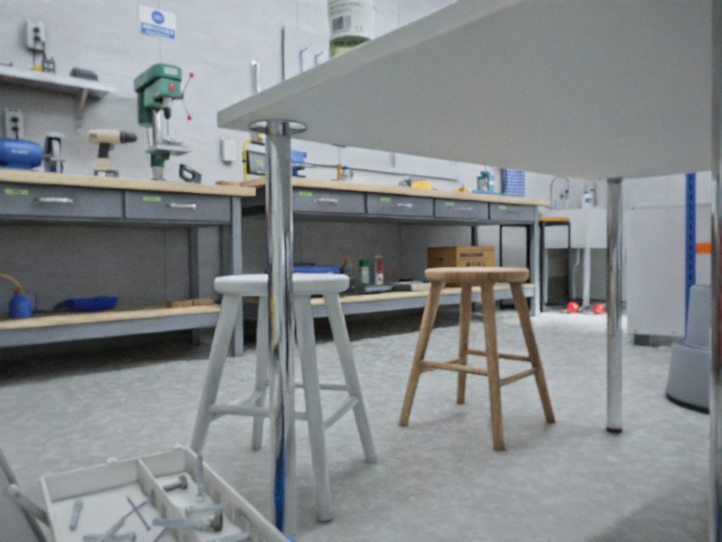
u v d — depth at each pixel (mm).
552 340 3188
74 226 2911
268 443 1514
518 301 1646
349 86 671
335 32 753
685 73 637
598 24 496
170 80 2771
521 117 837
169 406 1895
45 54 2671
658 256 2909
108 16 3003
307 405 1109
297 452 1443
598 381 2183
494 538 1000
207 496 722
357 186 3109
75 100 2906
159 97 2804
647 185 5863
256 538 598
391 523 1059
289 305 869
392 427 1639
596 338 3242
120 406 1903
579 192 6094
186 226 2938
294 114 803
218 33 3403
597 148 1101
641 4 456
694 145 1082
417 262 4521
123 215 2445
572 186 6001
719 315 392
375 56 584
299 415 1116
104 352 2968
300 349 1131
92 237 2967
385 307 3349
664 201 5738
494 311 1509
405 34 549
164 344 3190
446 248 4080
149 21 3136
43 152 2613
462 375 1845
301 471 1317
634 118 853
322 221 3709
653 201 5821
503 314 4521
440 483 1239
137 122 2995
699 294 1823
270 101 750
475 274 1507
